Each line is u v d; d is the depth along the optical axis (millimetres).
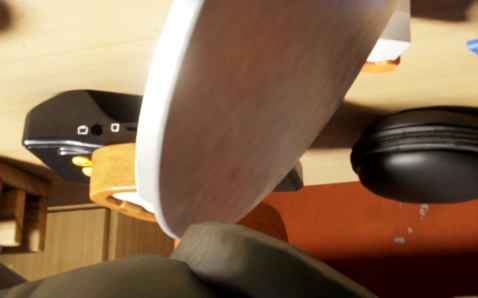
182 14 193
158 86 200
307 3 232
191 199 237
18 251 679
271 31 223
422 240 2416
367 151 526
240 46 214
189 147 219
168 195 224
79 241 2109
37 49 475
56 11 435
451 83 493
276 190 567
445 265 2376
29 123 521
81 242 2106
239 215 276
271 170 278
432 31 437
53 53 479
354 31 276
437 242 2399
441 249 2390
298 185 557
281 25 226
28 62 491
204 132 222
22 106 552
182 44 195
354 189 2526
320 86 275
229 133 234
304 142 294
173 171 219
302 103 268
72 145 515
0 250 668
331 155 610
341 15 258
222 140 233
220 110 222
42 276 2130
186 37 194
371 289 2443
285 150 279
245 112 235
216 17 198
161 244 2230
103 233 2088
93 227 2102
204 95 212
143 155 212
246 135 244
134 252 2144
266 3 213
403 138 512
